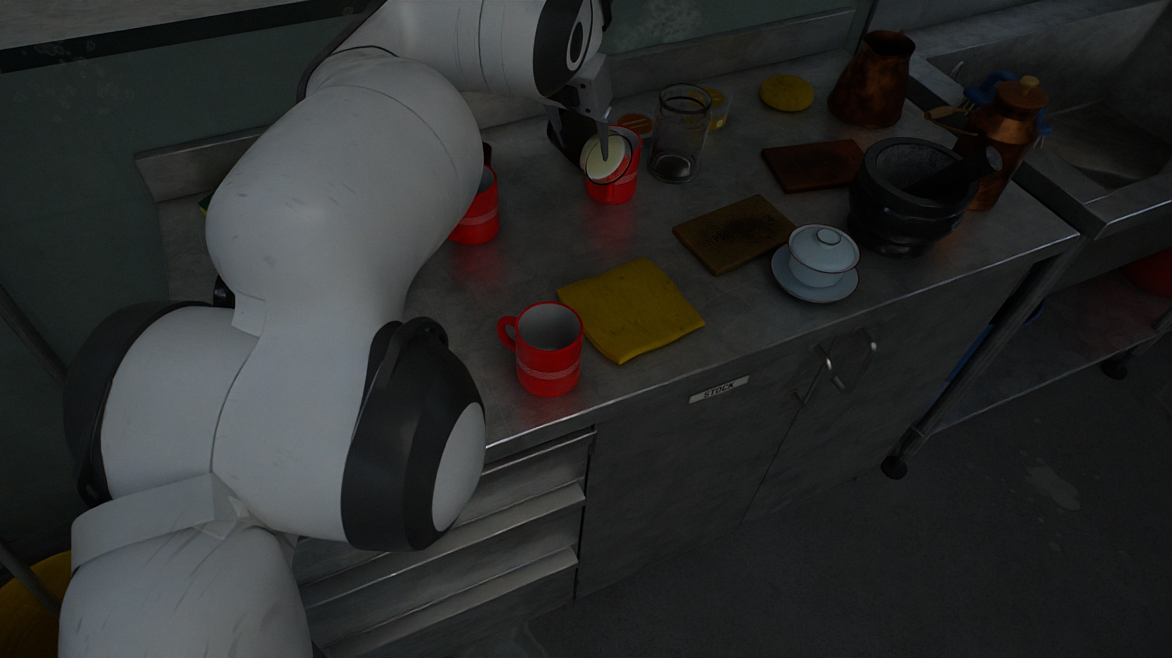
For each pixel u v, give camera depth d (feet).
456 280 3.328
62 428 4.516
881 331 3.757
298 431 1.071
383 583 3.237
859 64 4.090
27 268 3.644
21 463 4.588
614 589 5.393
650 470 3.840
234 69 3.349
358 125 1.181
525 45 1.859
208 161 3.543
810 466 4.983
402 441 1.066
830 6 4.591
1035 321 6.388
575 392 2.953
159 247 3.867
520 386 2.962
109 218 3.630
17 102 3.077
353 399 1.084
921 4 4.845
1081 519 5.895
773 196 3.794
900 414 4.965
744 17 4.369
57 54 3.008
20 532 5.056
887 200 3.273
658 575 5.473
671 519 4.579
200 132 3.500
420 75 1.357
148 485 1.113
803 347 3.501
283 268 1.089
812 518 5.816
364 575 3.211
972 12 5.119
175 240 3.429
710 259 3.411
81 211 3.543
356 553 3.145
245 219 1.072
